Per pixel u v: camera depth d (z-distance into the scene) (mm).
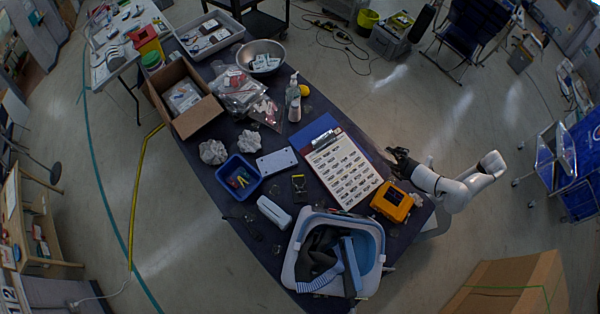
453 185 578
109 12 1474
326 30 2466
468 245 1485
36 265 832
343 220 585
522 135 2119
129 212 1388
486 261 1343
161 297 1150
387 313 1249
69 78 1960
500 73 2657
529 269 801
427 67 2369
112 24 1350
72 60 2138
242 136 901
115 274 1139
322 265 565
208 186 839
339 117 1028
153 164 1588
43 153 1425
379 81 2159
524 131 2160
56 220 1169
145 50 951
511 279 895
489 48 2970
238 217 799
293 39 2338
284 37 2316
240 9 1518
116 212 1365
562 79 3543
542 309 502
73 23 2562
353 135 992
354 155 937
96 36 1280
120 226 1323
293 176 870
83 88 1885
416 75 2273
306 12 2625
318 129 983
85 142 1585
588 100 2285
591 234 1421
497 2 1061
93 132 1644
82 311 669
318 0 2461
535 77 2987
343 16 2404
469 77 2427
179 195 1509
